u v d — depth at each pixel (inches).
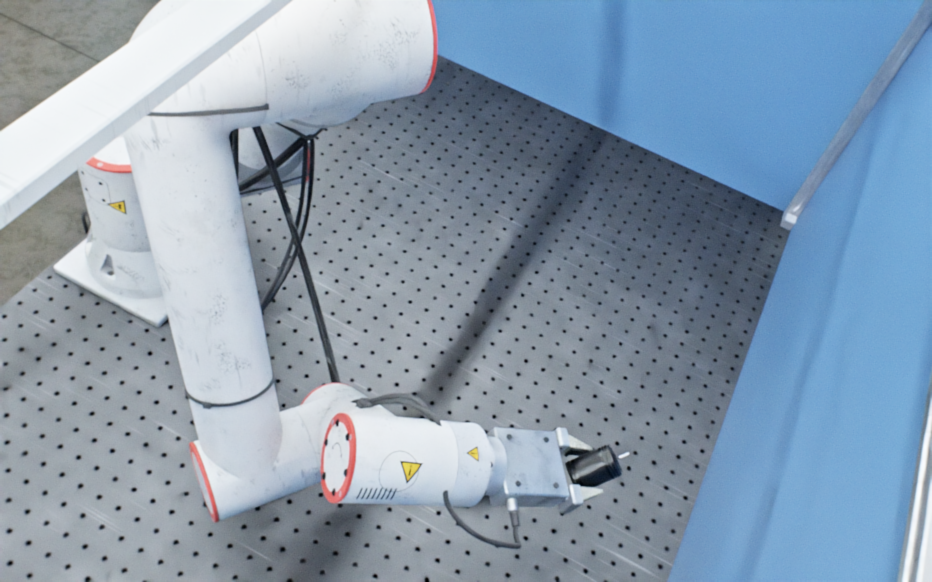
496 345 45.77
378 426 30.04
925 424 18.01
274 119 26.20
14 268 80.63
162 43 19.54
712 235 53.81
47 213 85.24
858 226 37.08
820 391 30.12
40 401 39.50
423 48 26.57
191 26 20.08
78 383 40.37
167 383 41.14
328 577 36.75
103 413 39.65
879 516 20.08
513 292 48.23
